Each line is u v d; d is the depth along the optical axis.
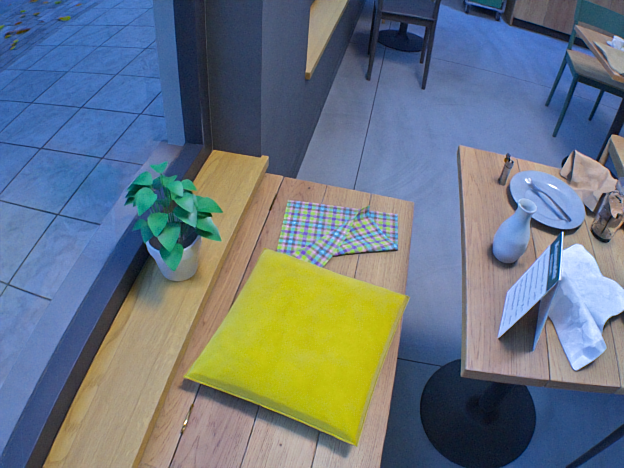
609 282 0.796
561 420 1.354
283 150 1.714
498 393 1.236
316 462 0.849
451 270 1.803
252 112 1.298
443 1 4.229
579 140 2.583
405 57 3.129
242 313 0.973
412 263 1.819
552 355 0.700
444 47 3.337
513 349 0.709
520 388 1.427
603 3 3.448
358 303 0.996
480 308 0.766
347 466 0.845
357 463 0.849
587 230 0.921
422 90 2.798
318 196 1.376
